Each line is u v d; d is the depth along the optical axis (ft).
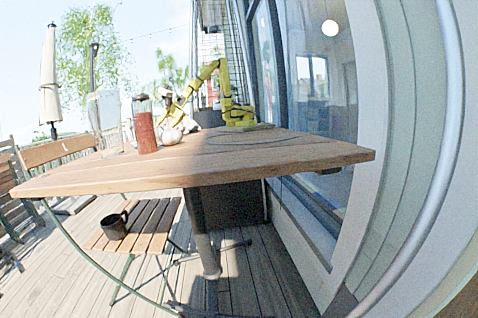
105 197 5.628
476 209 0.200
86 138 1.879
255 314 1.697
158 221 1.782
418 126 0.540
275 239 3.222
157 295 1.983
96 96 0.819
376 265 0.826
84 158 1.194
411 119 0.570
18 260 1.527
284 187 3.403
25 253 1.850
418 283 0.422
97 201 5.262
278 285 2.135
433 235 0.410
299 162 0.590
